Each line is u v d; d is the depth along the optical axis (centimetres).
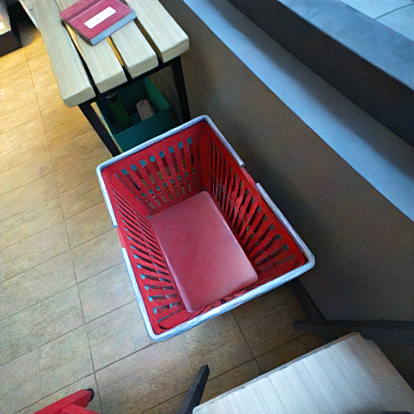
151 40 49.3
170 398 59.5
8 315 78.0
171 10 55.9
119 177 52.3
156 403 59.5
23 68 142.4
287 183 40.7
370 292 33.1
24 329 74.8
